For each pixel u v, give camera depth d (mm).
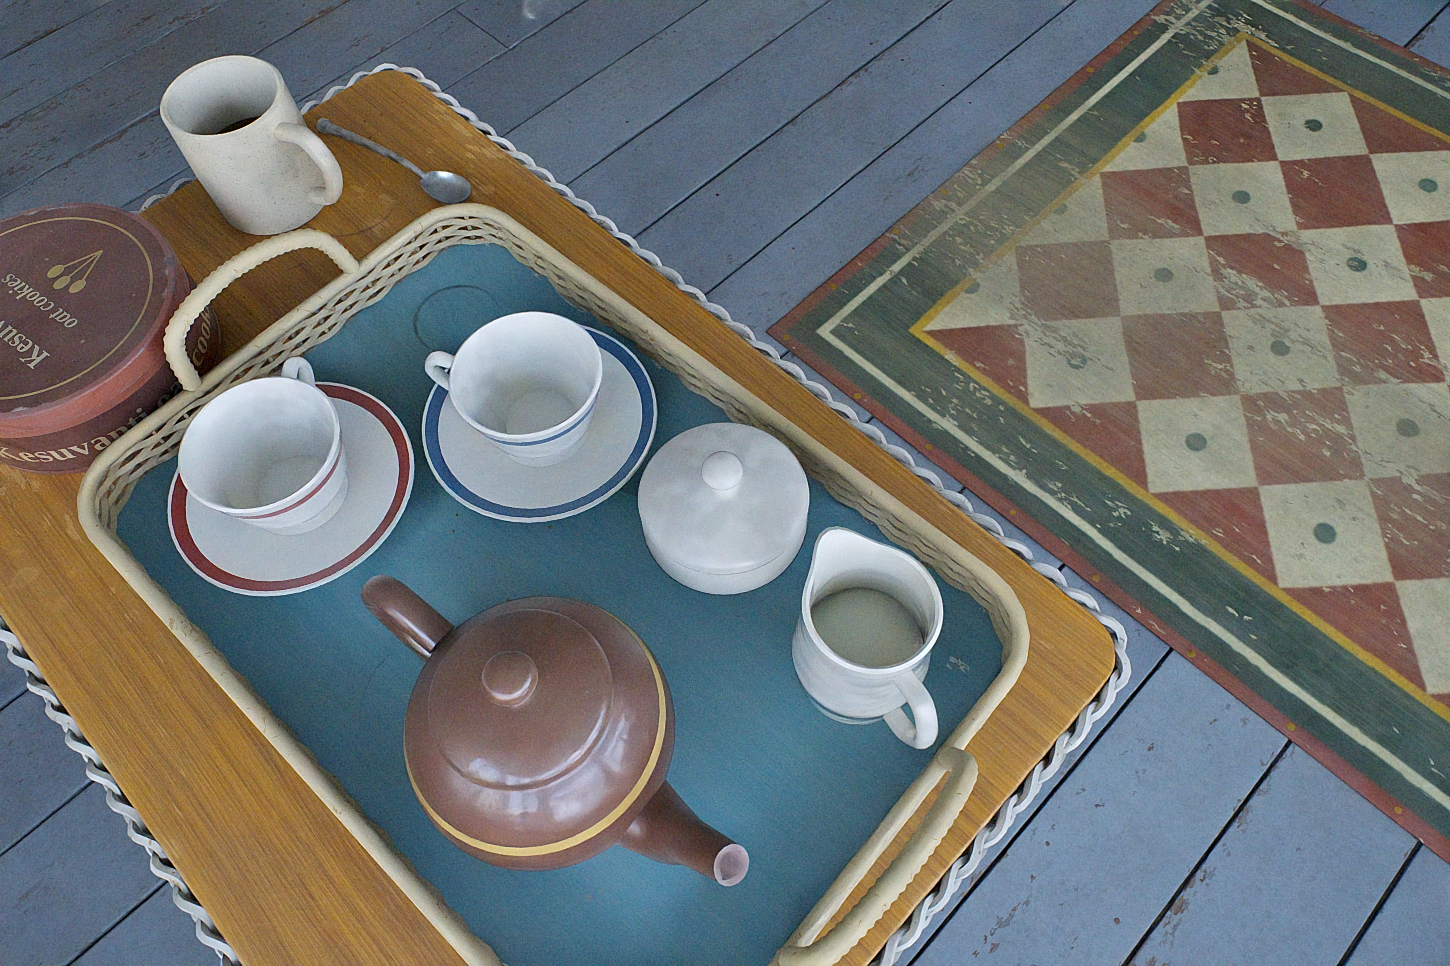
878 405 1320
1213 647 1154
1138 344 1358
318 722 557
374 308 695
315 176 728
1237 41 1640
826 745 545
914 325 1381
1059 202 1482
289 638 581
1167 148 1529
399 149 779
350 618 586
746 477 543
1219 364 1339
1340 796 1075
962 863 526
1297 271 1411
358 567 601
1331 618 1168
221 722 566
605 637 479
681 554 532
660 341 637
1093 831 1063
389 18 1715
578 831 452
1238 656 1148
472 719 439
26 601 604
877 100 1595
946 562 572
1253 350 1349
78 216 659
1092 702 565
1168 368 1338
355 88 813
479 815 446
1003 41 1655
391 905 519
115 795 552
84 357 604
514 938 503
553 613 471
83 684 579
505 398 635
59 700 578
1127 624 1172
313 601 592
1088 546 1217
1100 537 1223
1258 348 1350
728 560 529
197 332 655
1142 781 1086
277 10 1732
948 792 458
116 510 620
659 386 659
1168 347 1354
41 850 1076
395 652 576
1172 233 1449
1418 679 1131
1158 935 1014
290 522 579
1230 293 1395
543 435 570
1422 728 1105
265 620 587
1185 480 1258
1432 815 1061
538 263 690
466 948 468
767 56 1650
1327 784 1081
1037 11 1688
